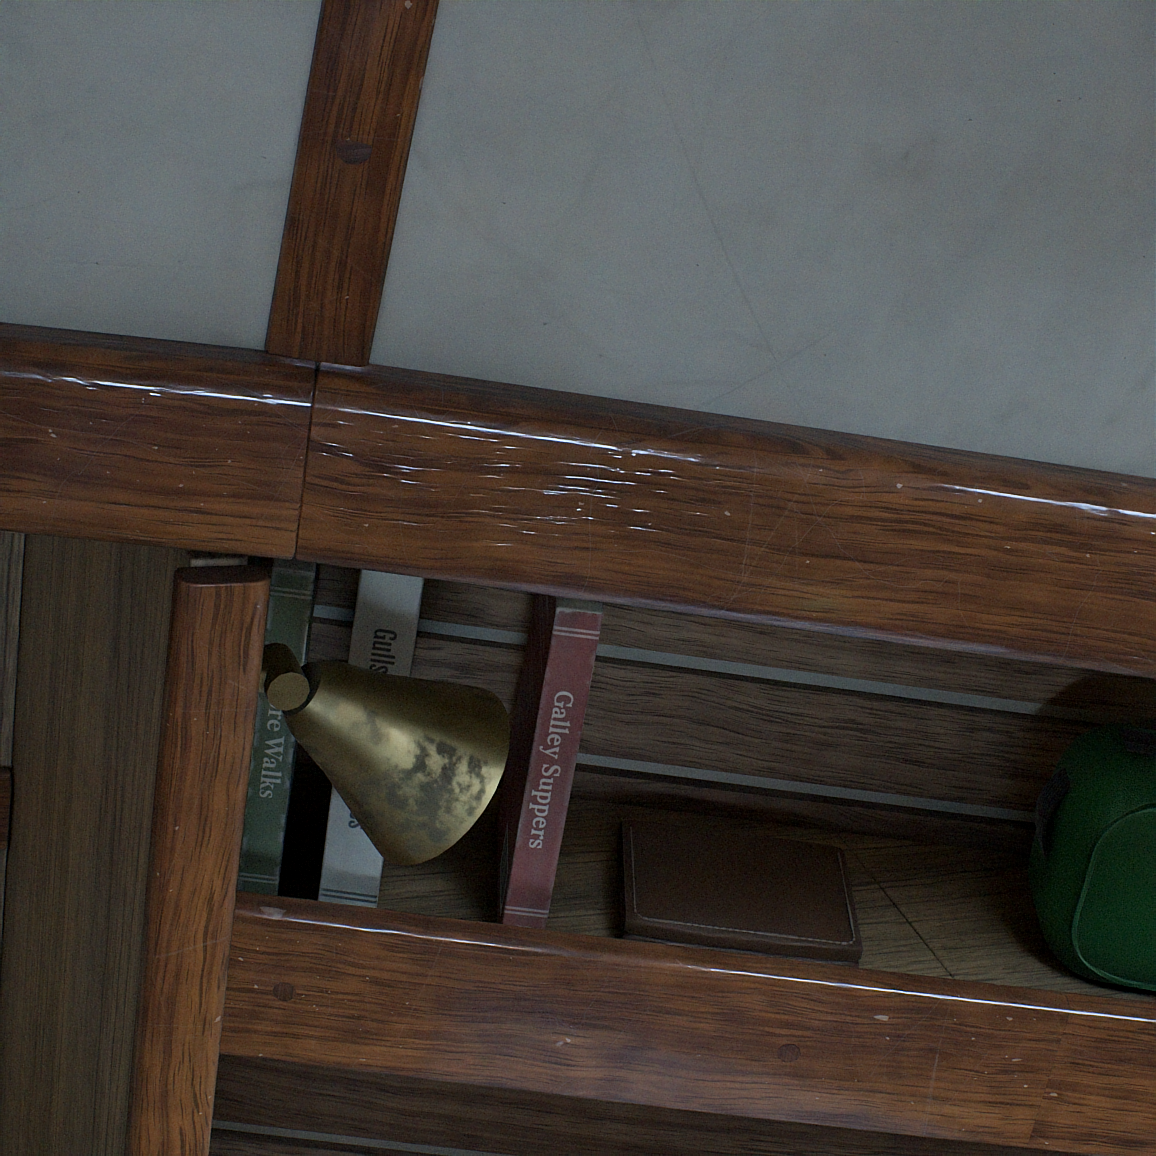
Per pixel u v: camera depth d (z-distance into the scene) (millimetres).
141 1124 783
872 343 680
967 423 695
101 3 619
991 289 670
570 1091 1034
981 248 663
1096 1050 1028
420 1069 1028
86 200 652
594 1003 1013
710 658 1188
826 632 709
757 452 682
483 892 1118
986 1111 1042
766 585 698
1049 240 661
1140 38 626
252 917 992
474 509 687
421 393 677
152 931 750
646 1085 1033
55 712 910
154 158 646
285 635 1005
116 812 813
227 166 649
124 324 675
